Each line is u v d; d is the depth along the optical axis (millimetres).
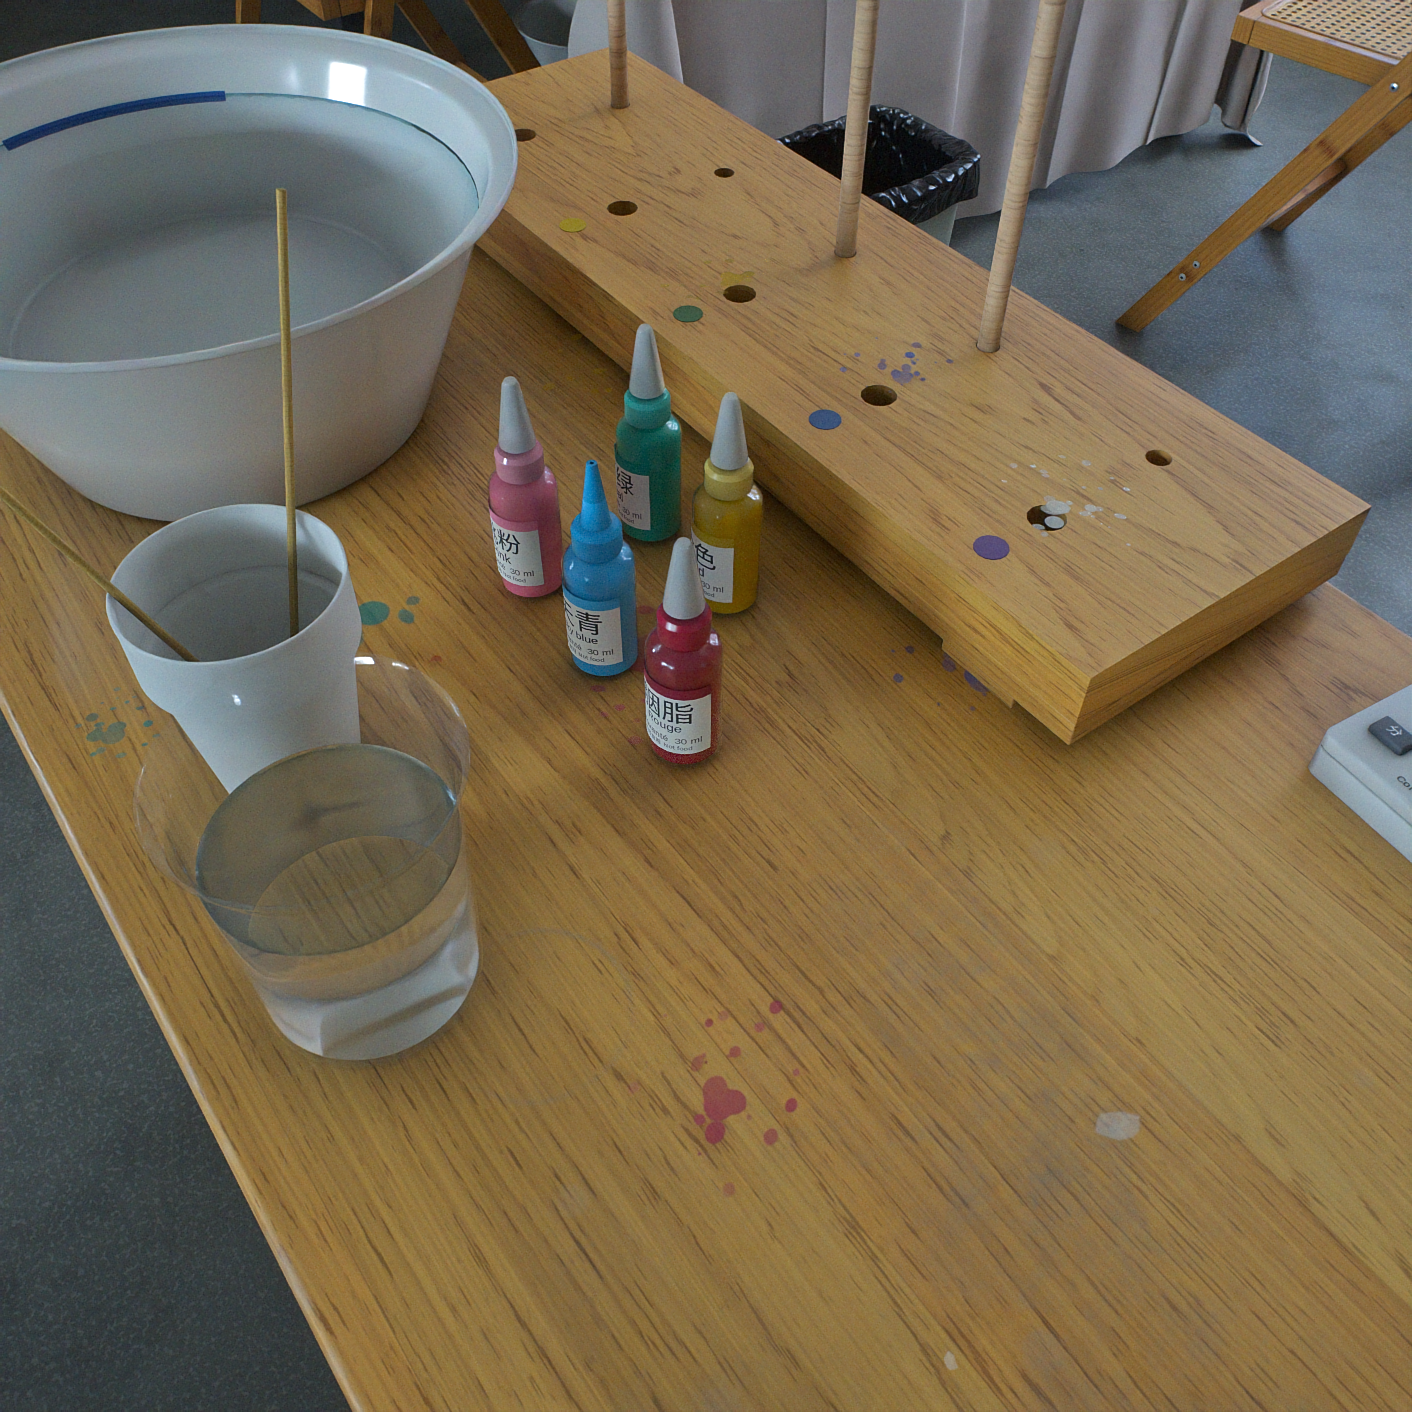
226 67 653
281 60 651
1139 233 2247
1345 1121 405
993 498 530
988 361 593
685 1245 380
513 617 549
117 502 576
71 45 636
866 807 484
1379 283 2144
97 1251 1124
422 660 532
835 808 483
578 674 527
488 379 660
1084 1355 360
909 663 532
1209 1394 354
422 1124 403
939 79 1941
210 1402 1047
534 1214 385
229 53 650
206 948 444
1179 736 507
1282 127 2509
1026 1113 406
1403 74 1593
